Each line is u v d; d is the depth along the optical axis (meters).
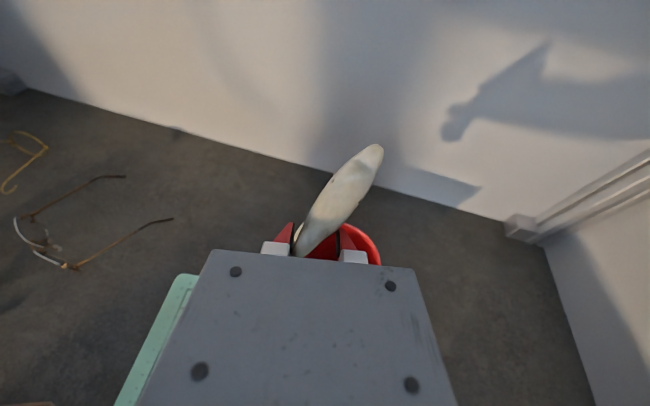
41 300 0.315
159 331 0.313
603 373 0.348
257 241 0.406
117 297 0.330
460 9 0.267
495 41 0.282
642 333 0.320
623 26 0.249
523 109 0.333
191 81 0.418
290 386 0.093
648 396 0.300
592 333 0.373
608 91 0.296
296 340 0.106
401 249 0.440
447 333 0.370
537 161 0.390
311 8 0.298
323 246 0.369
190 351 0.098
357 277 0.136
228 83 0.405
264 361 0.098
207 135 0.514
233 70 0.385
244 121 0.462
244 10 0.316
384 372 0.101
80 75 0.464
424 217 0.489
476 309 0.398
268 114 0.436
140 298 0.333
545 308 0.418
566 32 0.263
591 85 0.295
